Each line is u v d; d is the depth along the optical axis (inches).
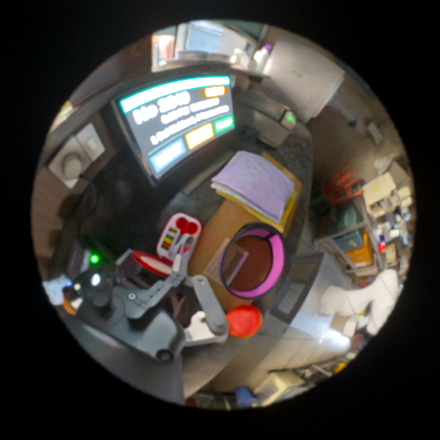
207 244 8.59
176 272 3.94
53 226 3.73
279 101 21.85
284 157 14.17
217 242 8.78
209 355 5.52
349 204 45.22
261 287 7.64
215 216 9.37
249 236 9.30
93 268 2.58
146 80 3.63
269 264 9.04
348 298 9.96
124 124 3.76
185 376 3.90
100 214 7.21
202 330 2.11
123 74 2.40
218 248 8.66
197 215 9.26
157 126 5.39
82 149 4.34
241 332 5.22
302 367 25.33
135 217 8.08
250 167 10.95
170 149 7.01
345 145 28.37
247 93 10.12
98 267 2.78
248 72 10.32
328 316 13.93
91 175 7.40
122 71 2.14
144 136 5.12
